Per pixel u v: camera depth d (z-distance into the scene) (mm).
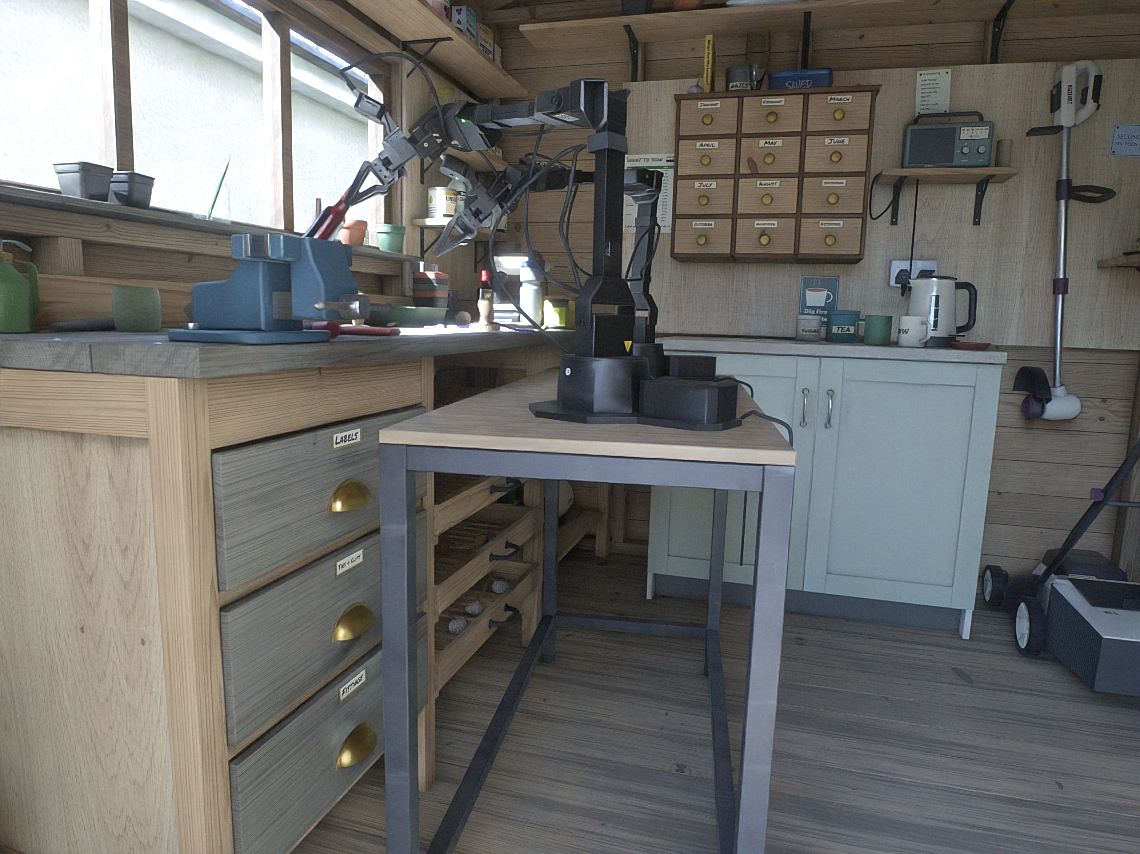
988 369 2078
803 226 2342
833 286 2577
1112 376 2447
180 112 3677
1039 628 2030
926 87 2410
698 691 1866
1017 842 1329
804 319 2485
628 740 1640
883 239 2512
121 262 1423
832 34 2539
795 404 2239
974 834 1350
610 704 1791
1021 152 2361
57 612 924
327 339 972
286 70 1790
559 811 1394
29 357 829
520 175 1353
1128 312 2339
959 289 2468
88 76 3172
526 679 1648
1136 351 2417
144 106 3467
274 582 1045
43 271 1239
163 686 890
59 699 945
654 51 2712
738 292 2670
